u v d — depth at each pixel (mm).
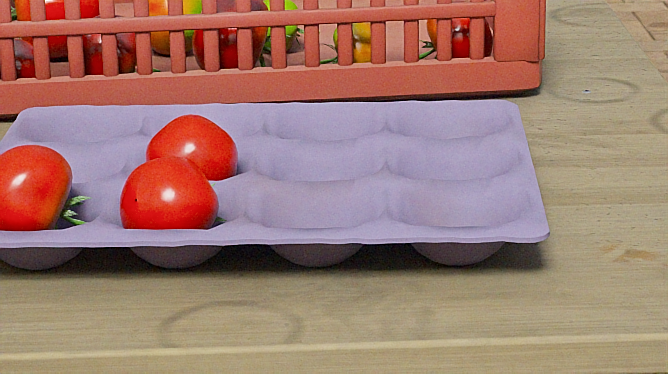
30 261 874
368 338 802
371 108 1047
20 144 989
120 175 935
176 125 935
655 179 1003
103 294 859
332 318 824
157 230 854
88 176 986
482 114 1045
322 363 799
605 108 1139
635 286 853
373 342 798
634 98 1159
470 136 985
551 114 1129
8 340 809
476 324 814
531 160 951
